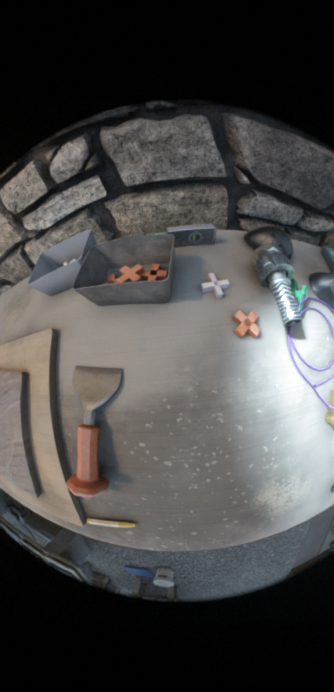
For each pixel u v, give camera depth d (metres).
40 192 0.130
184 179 0.208
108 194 0.230
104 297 0.208
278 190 0.210
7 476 0.127
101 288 0.179
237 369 0.211
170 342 0.224
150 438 0.193
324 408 0.187
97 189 0.191
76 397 0.208
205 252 0.264
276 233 0.210
